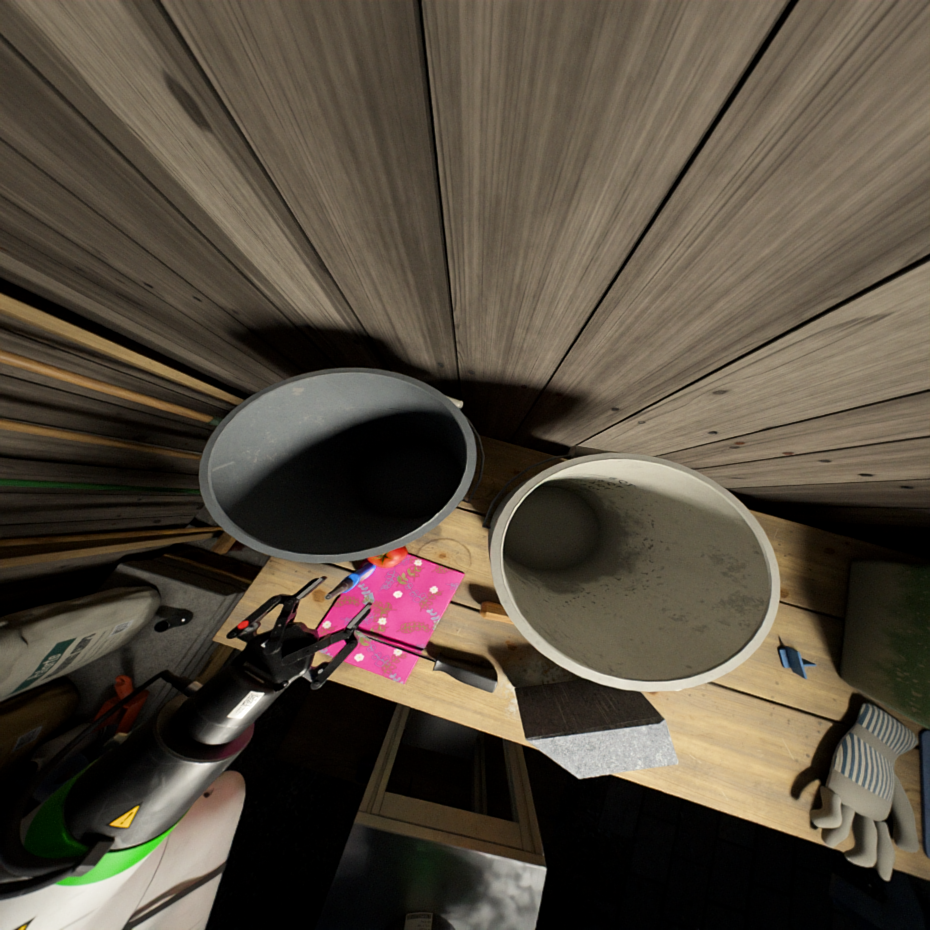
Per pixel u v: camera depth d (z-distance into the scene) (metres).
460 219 0.156
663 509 0.279
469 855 0.400
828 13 0.074
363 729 0.952
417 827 0.416
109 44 0.124
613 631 0.227
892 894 0.416
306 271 0.240
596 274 0.165
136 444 0.672
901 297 0.132
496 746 0.951
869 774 0.326
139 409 0.785
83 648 0.674
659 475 0.235
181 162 0.171
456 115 0.114
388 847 0.400
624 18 0.082
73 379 0.510
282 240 0.212
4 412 0.581
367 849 0.398
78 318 0.611
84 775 0.181
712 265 0.143
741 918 0.847
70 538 0.635
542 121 0.108
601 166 0.117
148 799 0.174
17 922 0.138
